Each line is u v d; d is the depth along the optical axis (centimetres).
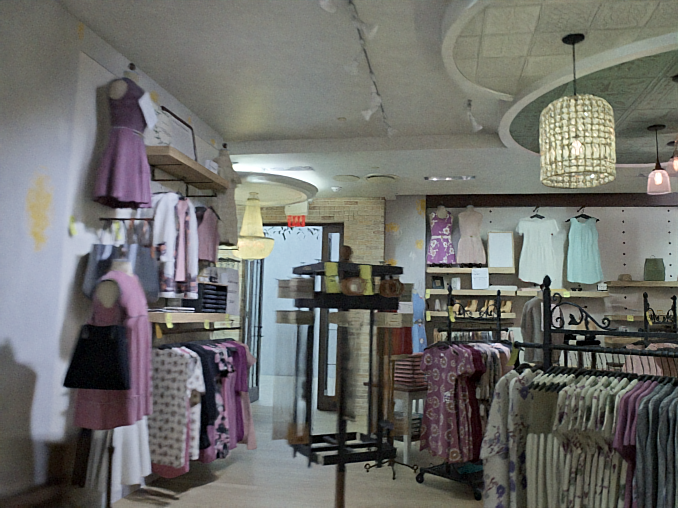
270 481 451.1
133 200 358.7
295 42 372.9
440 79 425.8
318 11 333.2
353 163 617.3
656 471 196.8
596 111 301.6
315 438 257.9
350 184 718.3
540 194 789.1
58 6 328.0
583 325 745.2
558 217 788.9
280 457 527.5
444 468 457.9
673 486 190.1
